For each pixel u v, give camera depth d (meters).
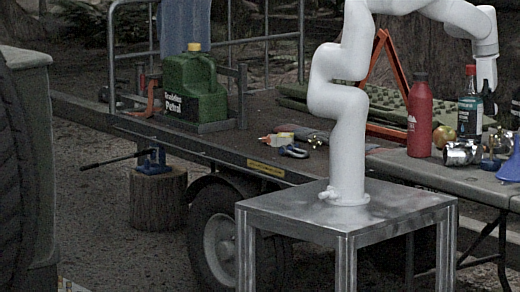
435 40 8.734
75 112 8.485
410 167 4.488
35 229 3.045
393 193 4.216
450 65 8.715
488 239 6.032
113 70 5.799
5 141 2.946
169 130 5.542
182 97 5.548
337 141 4.073
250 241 4.148
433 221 4.112
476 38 4.278
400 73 5.231
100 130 8.297
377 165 4.590
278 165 5.036
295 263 6.031
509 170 4.332
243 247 4.136
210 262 5.486
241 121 5.547
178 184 6.436
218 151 5.283
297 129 5.404
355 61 4.041
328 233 3.910
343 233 3.865
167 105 5.637
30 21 11.171
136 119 5.723
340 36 8.948
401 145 5.257
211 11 11.447
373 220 3.960
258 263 5.213
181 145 5.463
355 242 3.887
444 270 4.196
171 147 5.453
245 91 5.527
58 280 4.261
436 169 4.462
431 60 8.727
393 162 4.546
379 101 5.623
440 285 4.219
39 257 3.298
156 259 6.087
